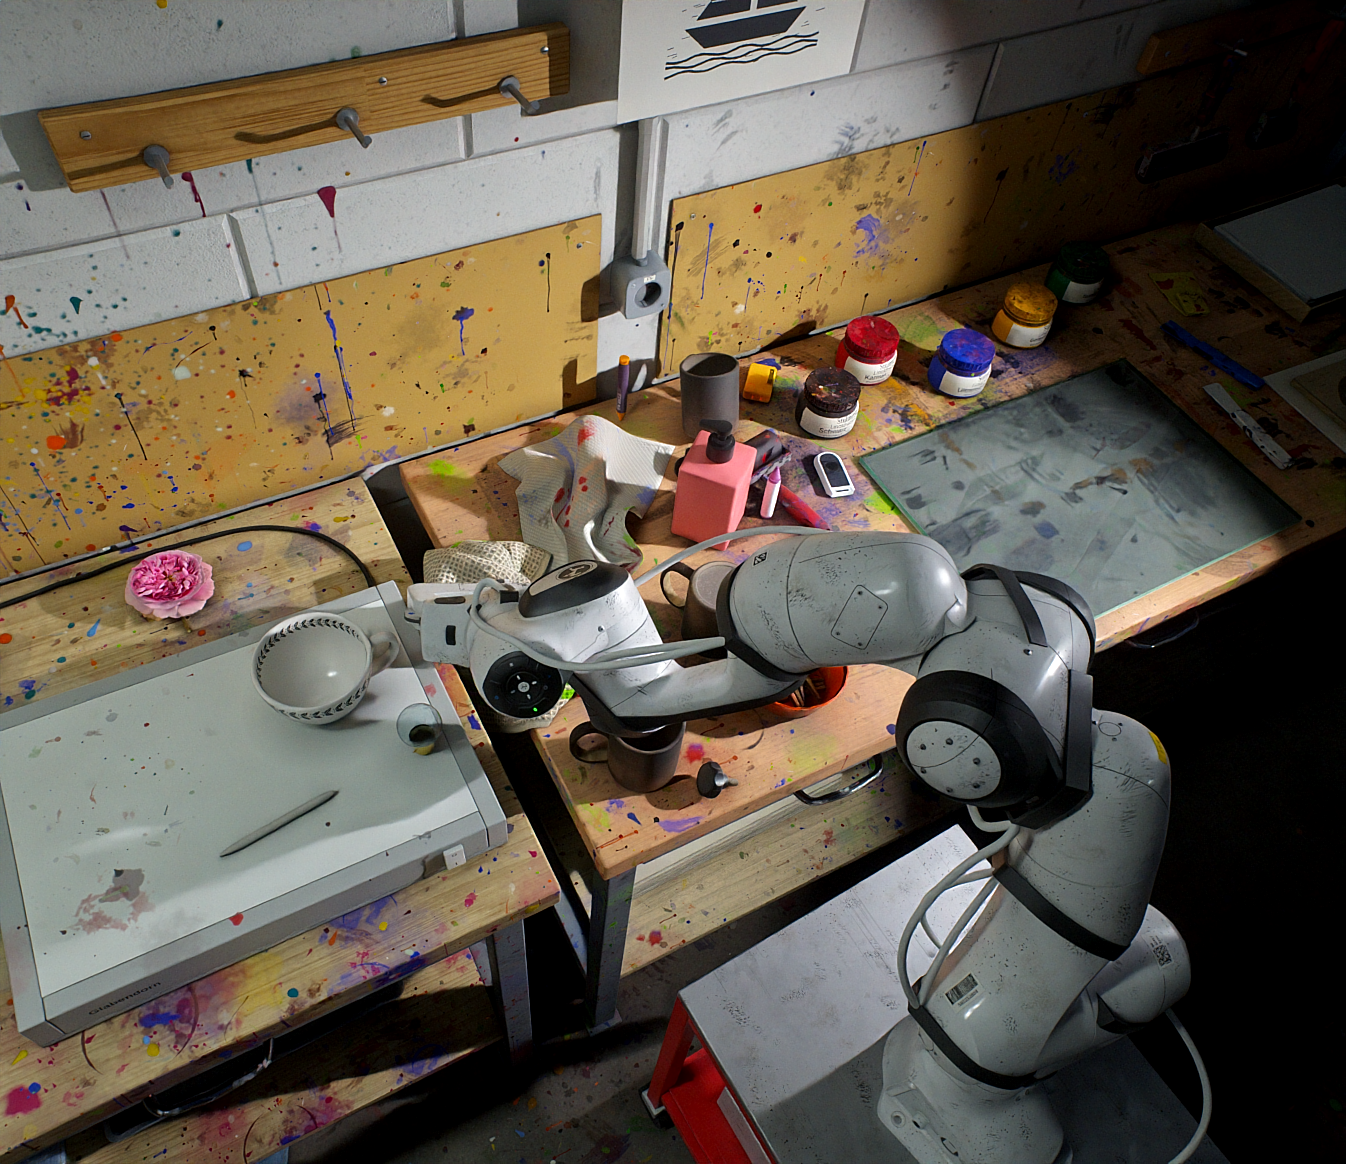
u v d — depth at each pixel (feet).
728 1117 5.174
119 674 3.861
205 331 3.881
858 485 4.918
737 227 4.716
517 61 3.603
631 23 3.514
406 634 4.040
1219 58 5.419
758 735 4.120
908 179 4.996
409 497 4.840
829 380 4.981
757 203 4.665
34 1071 3.285
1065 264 5.652
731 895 5.927
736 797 3.962
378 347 4.294
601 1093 5.931
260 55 3.279
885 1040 4.103
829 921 4.358
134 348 3.801
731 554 4.632
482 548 4.259
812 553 2.761
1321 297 5.871
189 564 4.262
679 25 3.601
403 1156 5.689
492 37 3.535
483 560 4.204
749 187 4.574
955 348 5.170
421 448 4.830
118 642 4.173
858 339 5.162
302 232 3.784
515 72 3.630
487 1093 5.893
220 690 3.851
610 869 3.804
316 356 4.188
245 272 3.814
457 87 3.574
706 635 4.188
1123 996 3.017
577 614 3.269
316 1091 5.220
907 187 5.034
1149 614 4.593
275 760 3.707
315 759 3.718
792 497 4.734
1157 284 5.927
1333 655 8.029
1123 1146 3.945
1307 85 5.534
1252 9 5.214
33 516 4.140
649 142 4.088
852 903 4.409
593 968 5.377
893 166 4.886
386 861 3.523
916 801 6.338
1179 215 6.304
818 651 2.771
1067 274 5.678
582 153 4.076
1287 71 5.751
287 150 3.469
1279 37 5.535
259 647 3.654
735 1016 4.117
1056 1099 4.022
